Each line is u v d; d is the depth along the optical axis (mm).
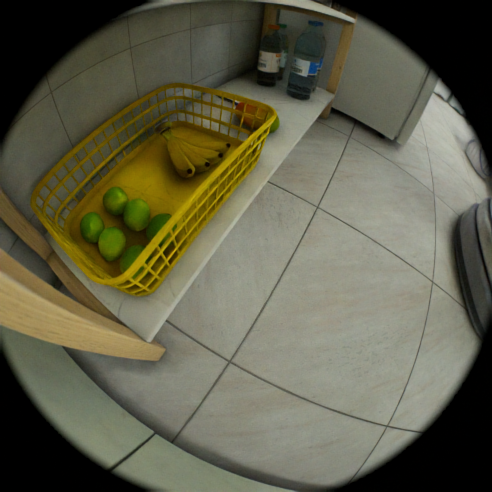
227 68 664
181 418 377
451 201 741
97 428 170
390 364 441
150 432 256
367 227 619
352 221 624
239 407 399
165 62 437
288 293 520
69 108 300
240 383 424
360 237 601
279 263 552
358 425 370
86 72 276
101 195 440
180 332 466
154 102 508
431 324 486
